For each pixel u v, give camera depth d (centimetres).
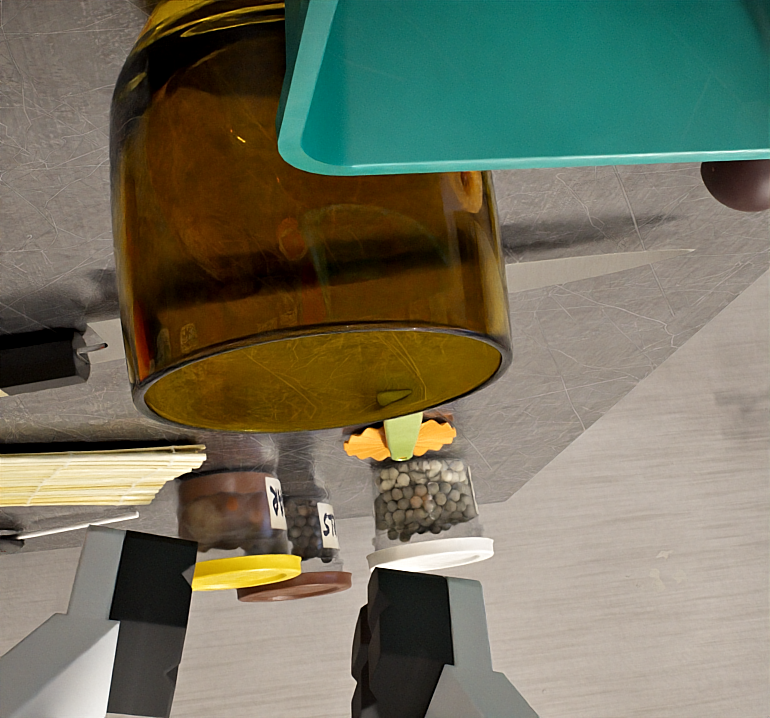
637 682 99.3
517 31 23.0
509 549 101.3
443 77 22.5
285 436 68.0
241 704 95.8
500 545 101.3
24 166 33.7
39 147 32.8
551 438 77.4
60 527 83.8
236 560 71.8
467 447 76.9
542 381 63.4
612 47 23.3
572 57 23.1
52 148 32.9
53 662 14.6
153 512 84.9
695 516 103.7
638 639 100.3
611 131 22.9
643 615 100.9
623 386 66.6
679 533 103.2
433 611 16.6
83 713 15.6
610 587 101.3
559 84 22.9
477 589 17.1
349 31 22.4
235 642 97.0
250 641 97.2
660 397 106.4
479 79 22.6
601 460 104.3
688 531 103.3
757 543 103.6
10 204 35.9
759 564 103.1
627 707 98.7
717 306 54.4
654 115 23.1
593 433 104.9
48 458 62.3
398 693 16.3
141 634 15.6
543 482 103.2
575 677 98.9
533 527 102.1
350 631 98.2
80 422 59.9
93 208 36.8
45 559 97.3
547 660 99.1
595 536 102.4
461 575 100.3
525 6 23.1
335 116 21.9
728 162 36.4
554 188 39.7
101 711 16.2
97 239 39.1
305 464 75.8
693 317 55.6
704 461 105.2
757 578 102.8
